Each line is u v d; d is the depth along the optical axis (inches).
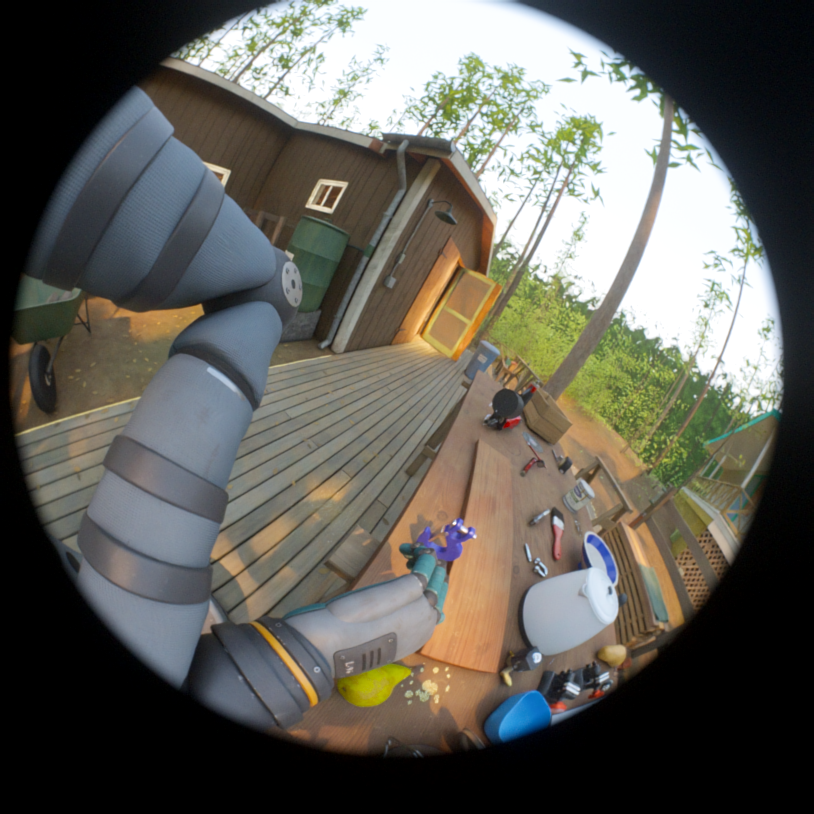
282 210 99.29
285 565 25.07
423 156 60.15
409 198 68.75
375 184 73.60
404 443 69.89
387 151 65.98
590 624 3.71
